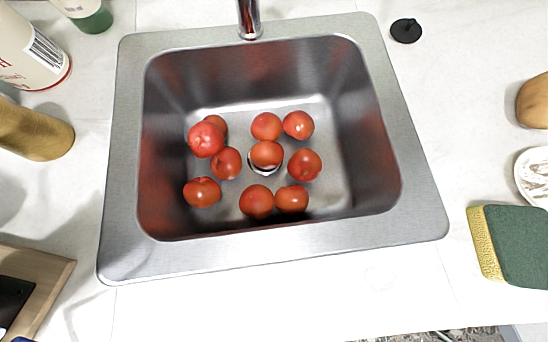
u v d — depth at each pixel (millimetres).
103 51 380
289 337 254
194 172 482
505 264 248
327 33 389
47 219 296
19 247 276
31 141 286
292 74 470
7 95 344
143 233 287
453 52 375
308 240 284
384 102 345
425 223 289
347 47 399
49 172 315
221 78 455
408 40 373
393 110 341
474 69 364
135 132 331
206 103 517
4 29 288
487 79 358
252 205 404
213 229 432
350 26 393
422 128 333
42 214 298
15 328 250
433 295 266
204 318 260
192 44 382
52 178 313
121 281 270
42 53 326
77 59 374
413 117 339
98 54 378
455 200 300
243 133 518
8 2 408
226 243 283
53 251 284
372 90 356
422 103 346
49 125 300
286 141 512
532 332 918
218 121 453
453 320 259
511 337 986
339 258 279
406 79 360
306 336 254
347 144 469
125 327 258
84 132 334
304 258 277
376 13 404
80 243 286
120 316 262
